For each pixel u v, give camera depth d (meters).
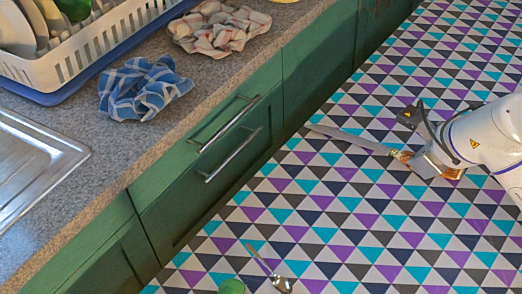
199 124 1.138
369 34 1.741
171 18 1.190
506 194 1.093
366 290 0.966
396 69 1.356
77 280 1.021
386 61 1.377
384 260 1.005
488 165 0.930
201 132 1.160
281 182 1.134
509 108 0.854
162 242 1.240
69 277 0.997
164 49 1.137
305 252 1.023
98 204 0.900
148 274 1.254
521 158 0.886
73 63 1.039
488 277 0.970
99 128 0.991
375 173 1.142
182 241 1.323
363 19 1.635
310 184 1.128
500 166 0.907
